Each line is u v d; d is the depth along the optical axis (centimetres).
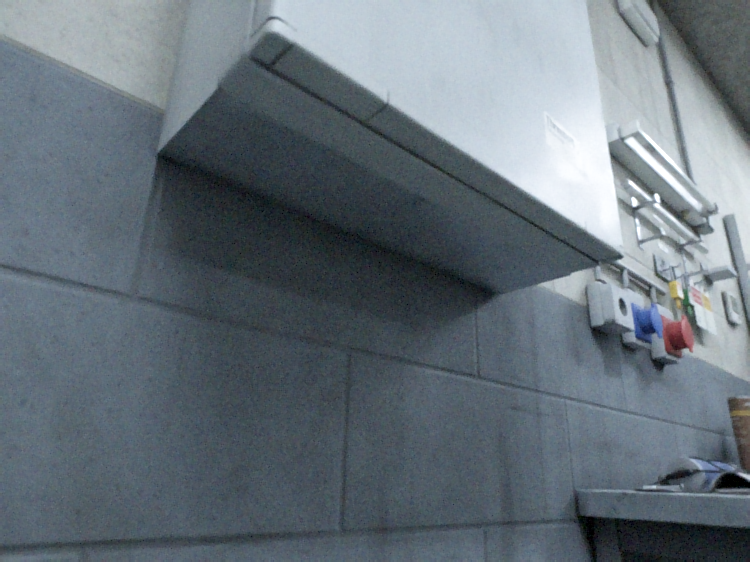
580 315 105.7
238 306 54.0
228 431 49.9
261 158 51.8
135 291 47.3
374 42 45.2
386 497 60.9
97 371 43.6
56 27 48.3
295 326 58.1
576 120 72.6
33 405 40.0
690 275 160.1
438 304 76.0
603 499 84.0
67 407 41.5
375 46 45.1
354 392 61.5
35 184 43.9
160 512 44.2
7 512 37.4
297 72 40.9
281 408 54.4
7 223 41.8
